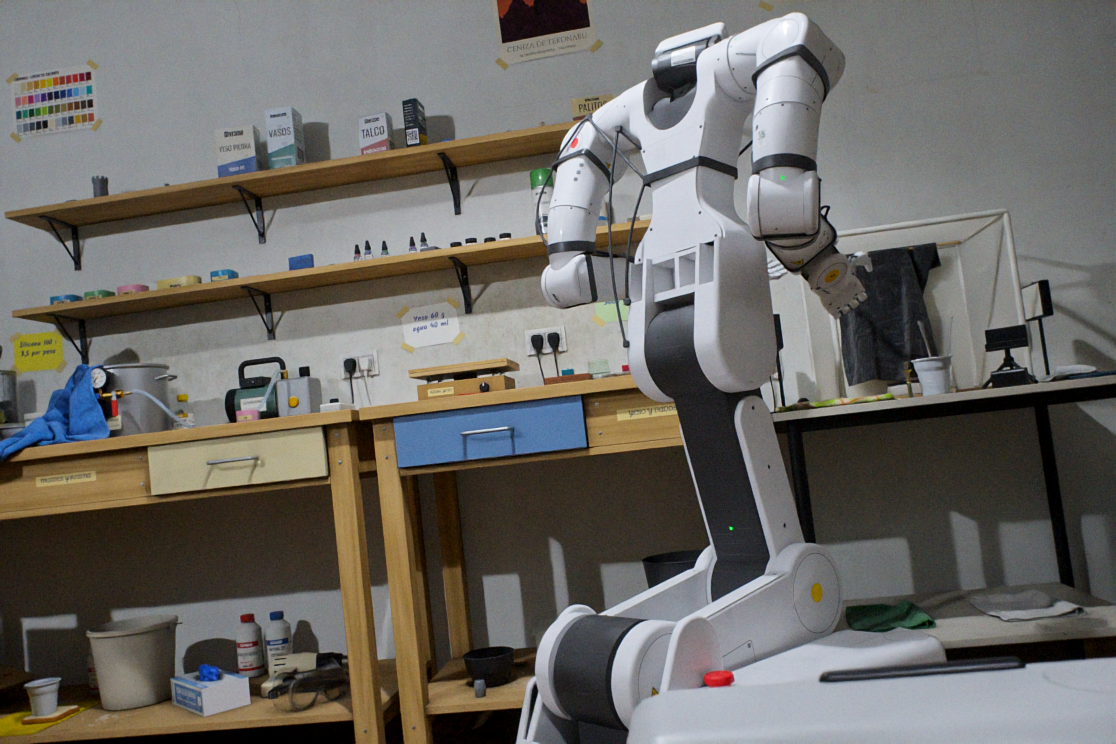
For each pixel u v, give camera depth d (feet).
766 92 4.358
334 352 9.210
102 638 7.978
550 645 4.424
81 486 7.464
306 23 9.443
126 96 9.689
